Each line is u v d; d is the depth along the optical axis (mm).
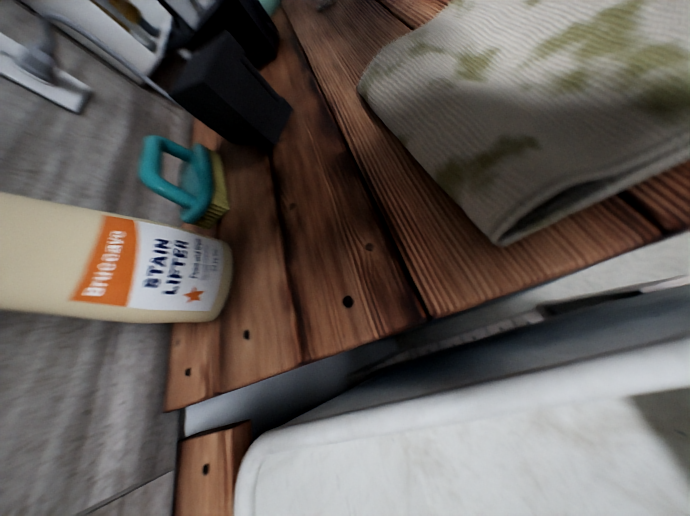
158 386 224
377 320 130
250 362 173
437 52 144
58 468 158
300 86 262
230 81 196
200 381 199
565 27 117
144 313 160
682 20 91
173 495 199
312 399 403
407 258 131
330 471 233
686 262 619
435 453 365
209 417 257
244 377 172
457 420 111
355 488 249
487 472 327
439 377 171
